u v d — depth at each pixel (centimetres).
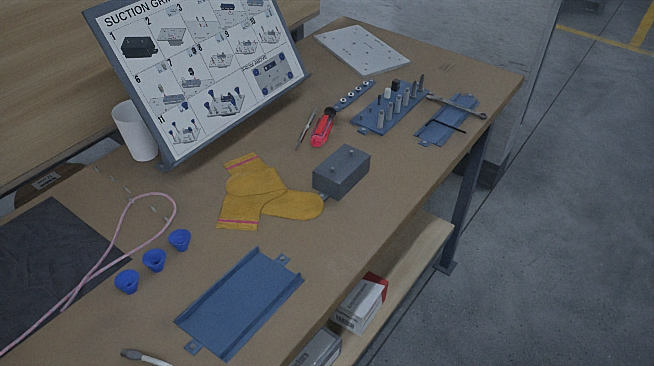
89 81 109.3
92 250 93.1
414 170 112.6
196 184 107.3
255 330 81.7
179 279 89.0
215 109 107.3
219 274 90.1
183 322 82.4
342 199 105.1
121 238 95.6
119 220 98.4
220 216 100.3
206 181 108.1
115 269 90.1
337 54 149.1
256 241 96.0
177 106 100.9
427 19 209.4
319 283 89.2
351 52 150.2
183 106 101.8
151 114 96.9
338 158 107.2
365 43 154.7
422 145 119.3
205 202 103.4
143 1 95.8
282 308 85.2
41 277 88.2
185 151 102.1
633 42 359.3
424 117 127.9
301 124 124.3
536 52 189.5
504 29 192.1
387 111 123.6
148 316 83.3
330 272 91.1
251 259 92.5
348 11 231.1
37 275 88.5
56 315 82.7
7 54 92.4
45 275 88.5
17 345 78.4
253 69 114.7
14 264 90.1
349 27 162.7
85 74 107.8
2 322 81.3
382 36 160.8
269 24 118.1
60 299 85.0
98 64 109.4
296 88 136.5
